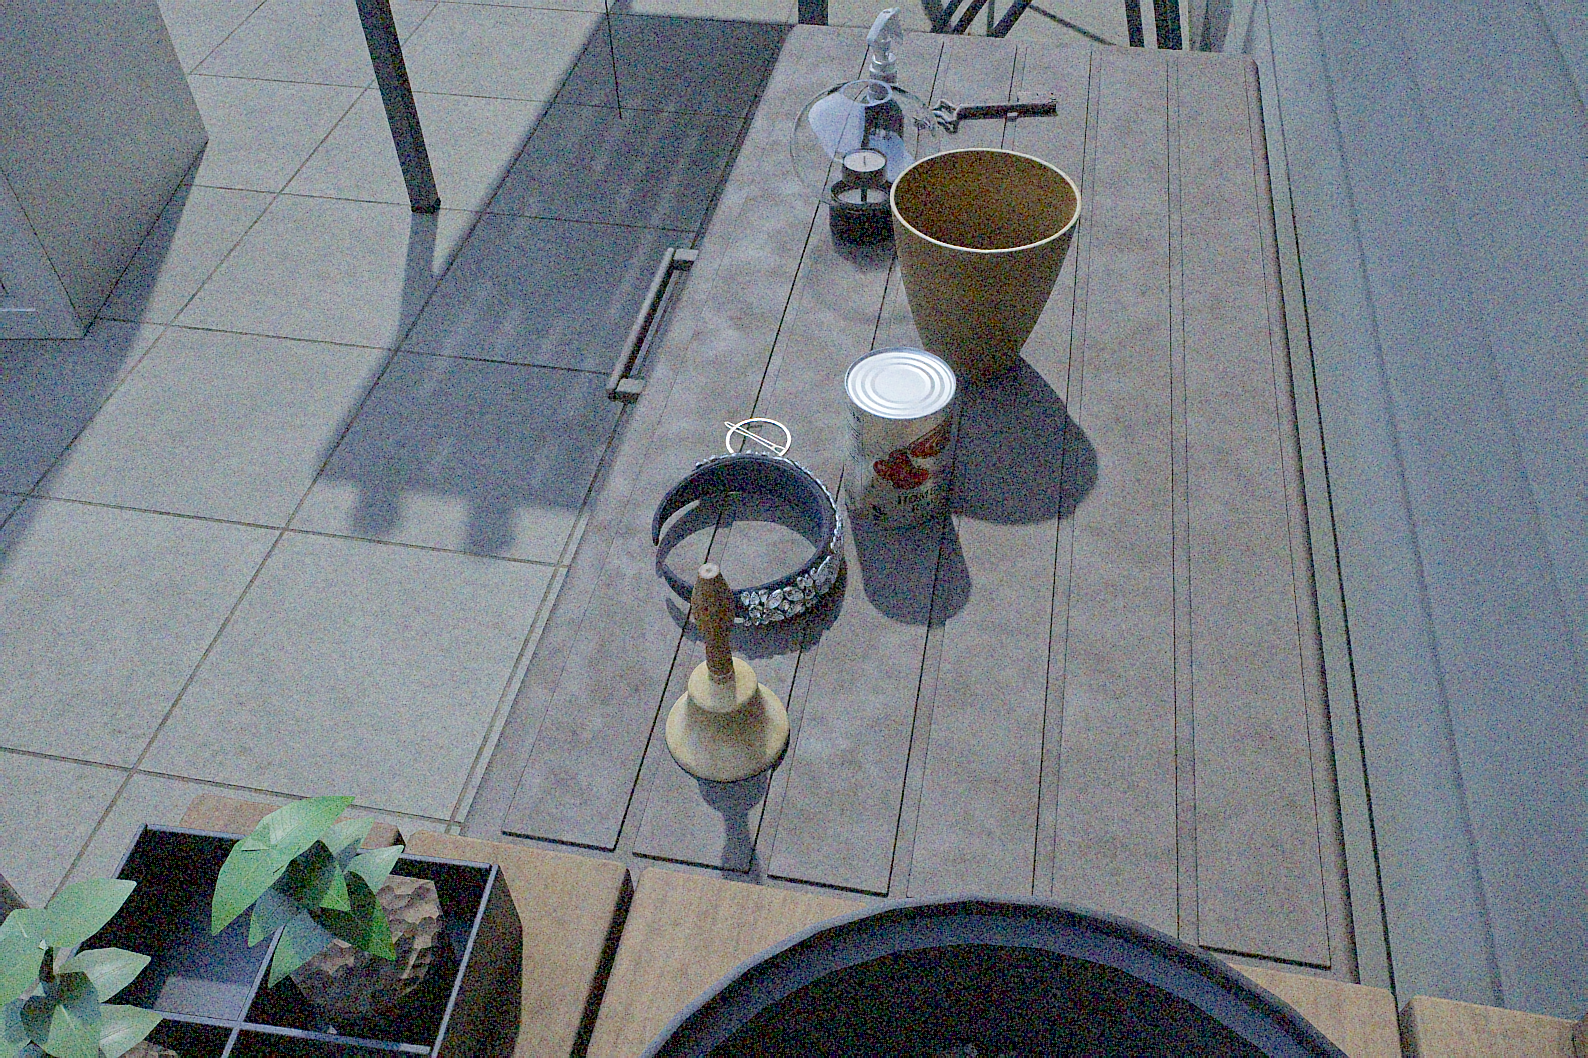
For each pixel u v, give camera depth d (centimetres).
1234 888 77.7
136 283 220.5
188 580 173.8
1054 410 107.3
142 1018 37.0
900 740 85.4
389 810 148.9
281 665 163.6
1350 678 106.3
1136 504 99.7
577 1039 44.1
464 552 176.3
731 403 108.7
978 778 83.2
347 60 274.0
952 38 153.2
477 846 48.9
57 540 179.4
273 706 159.3
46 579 174.4
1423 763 86.8
